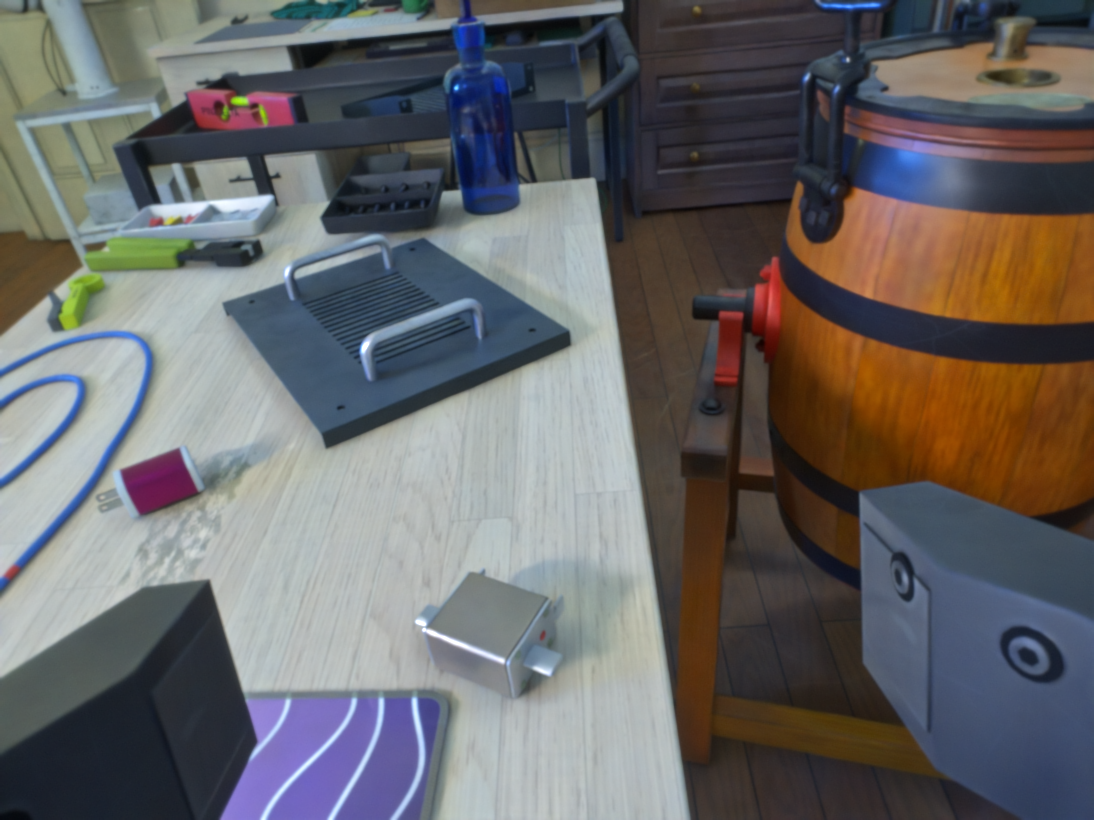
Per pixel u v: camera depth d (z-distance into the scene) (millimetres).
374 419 576
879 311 739
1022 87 702
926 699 85
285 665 410
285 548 484
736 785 1087
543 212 915
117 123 2880
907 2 2382
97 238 2593
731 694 1205
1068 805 73
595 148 3117
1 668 426
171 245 887
